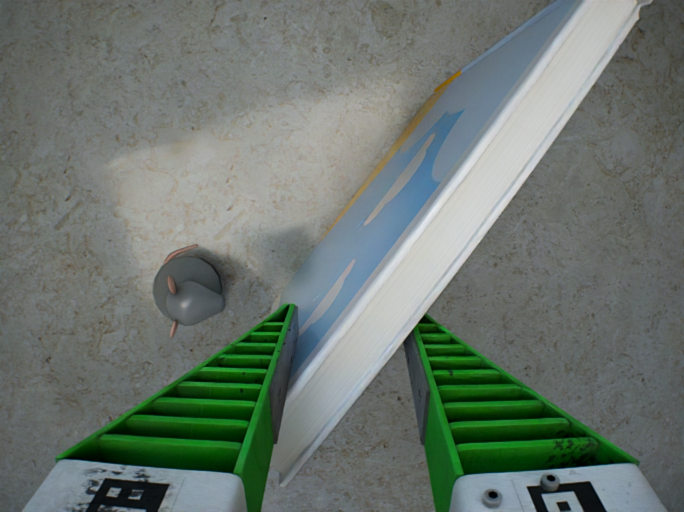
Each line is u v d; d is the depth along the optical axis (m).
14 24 0.304
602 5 0.140
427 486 0.398
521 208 0.370
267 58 0.331
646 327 0.401
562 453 0.095
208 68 0.328
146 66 0.322
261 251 0.352
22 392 0.346
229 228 0.346
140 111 0.326
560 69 0.141
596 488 0.080
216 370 0.126
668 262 0.394
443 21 0.341
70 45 0.313
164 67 0.324
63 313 0.341
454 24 0.342
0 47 0.306
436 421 0.108
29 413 0.349
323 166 0.347
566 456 0.095
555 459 0.095
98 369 0.350
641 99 0.368
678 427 0.425
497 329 0.383
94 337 0.346
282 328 0.153
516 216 0.370
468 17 0.343
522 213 0.370
